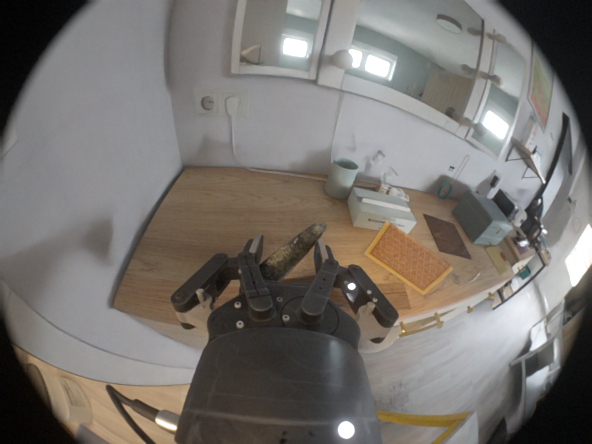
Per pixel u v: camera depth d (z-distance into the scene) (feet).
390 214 1.341
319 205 1.539
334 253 1.209
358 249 1.262
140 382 0.732
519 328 2.659
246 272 0.368
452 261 1.308
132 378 0.667
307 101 1.377
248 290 0.319
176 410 1.607
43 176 0.243
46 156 0.234
